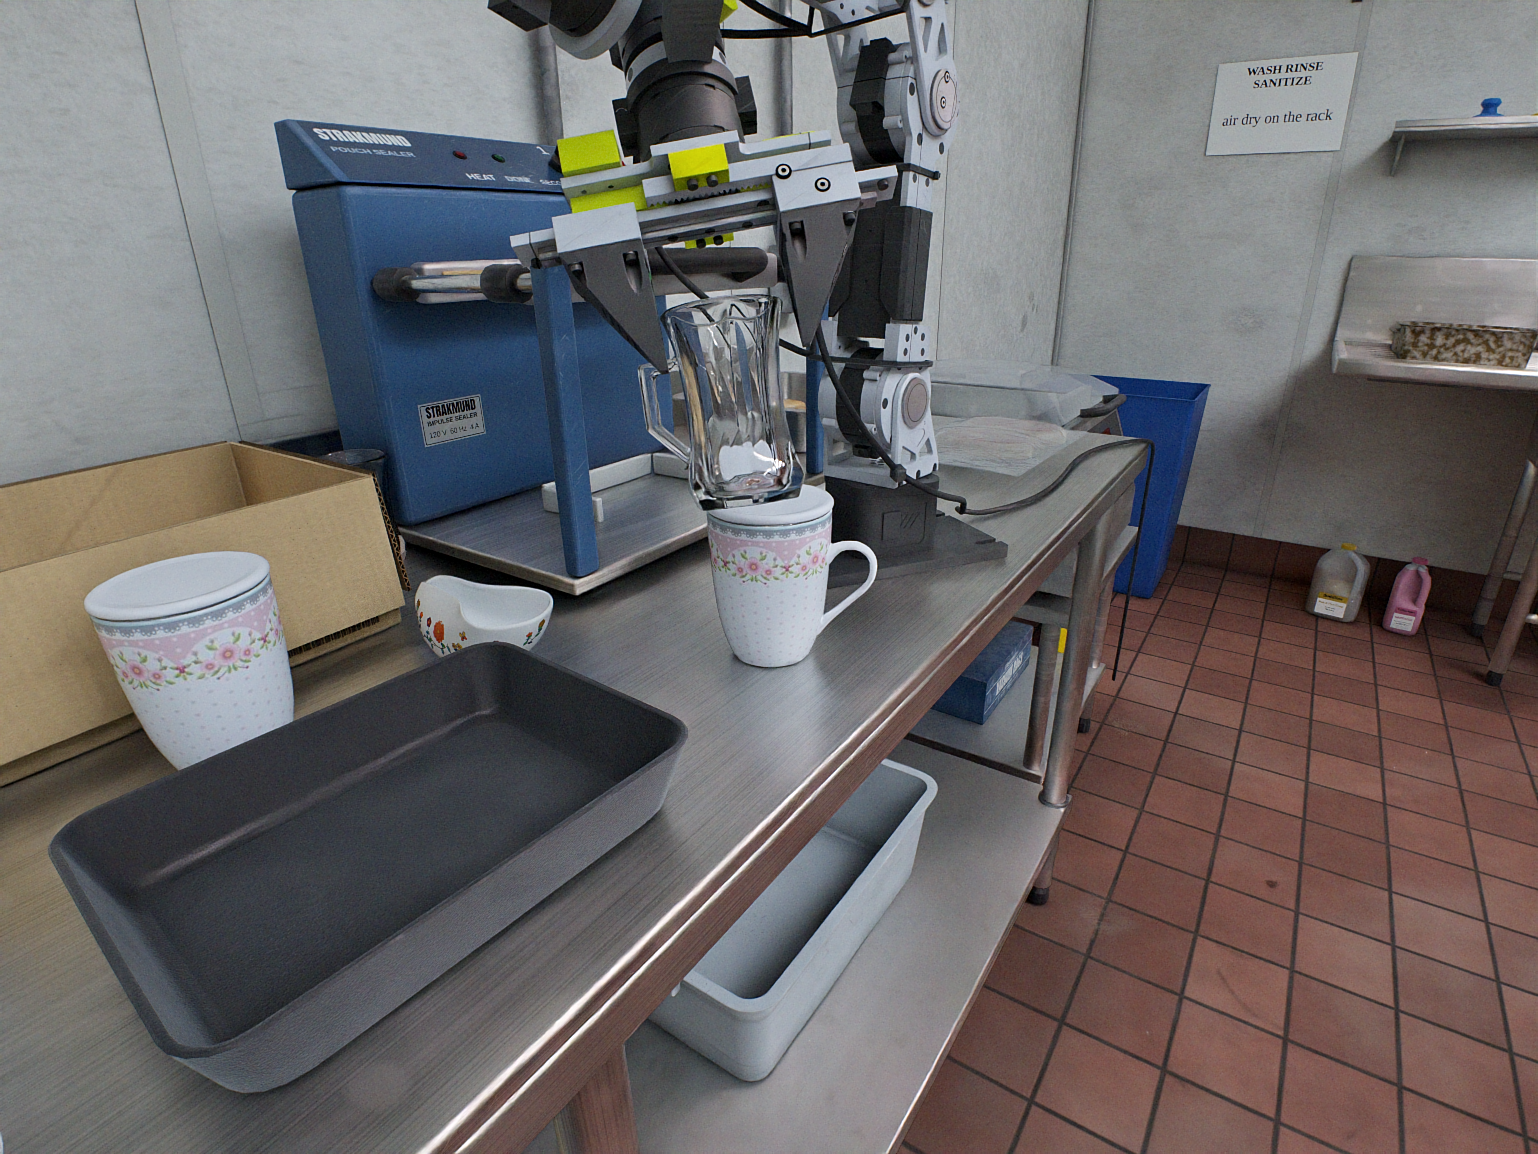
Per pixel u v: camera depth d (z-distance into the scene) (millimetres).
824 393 659
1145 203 2776
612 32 377
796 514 485
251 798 382
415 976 289
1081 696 1309
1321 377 2648
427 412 732
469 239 730
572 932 328
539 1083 284
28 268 613
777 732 465
